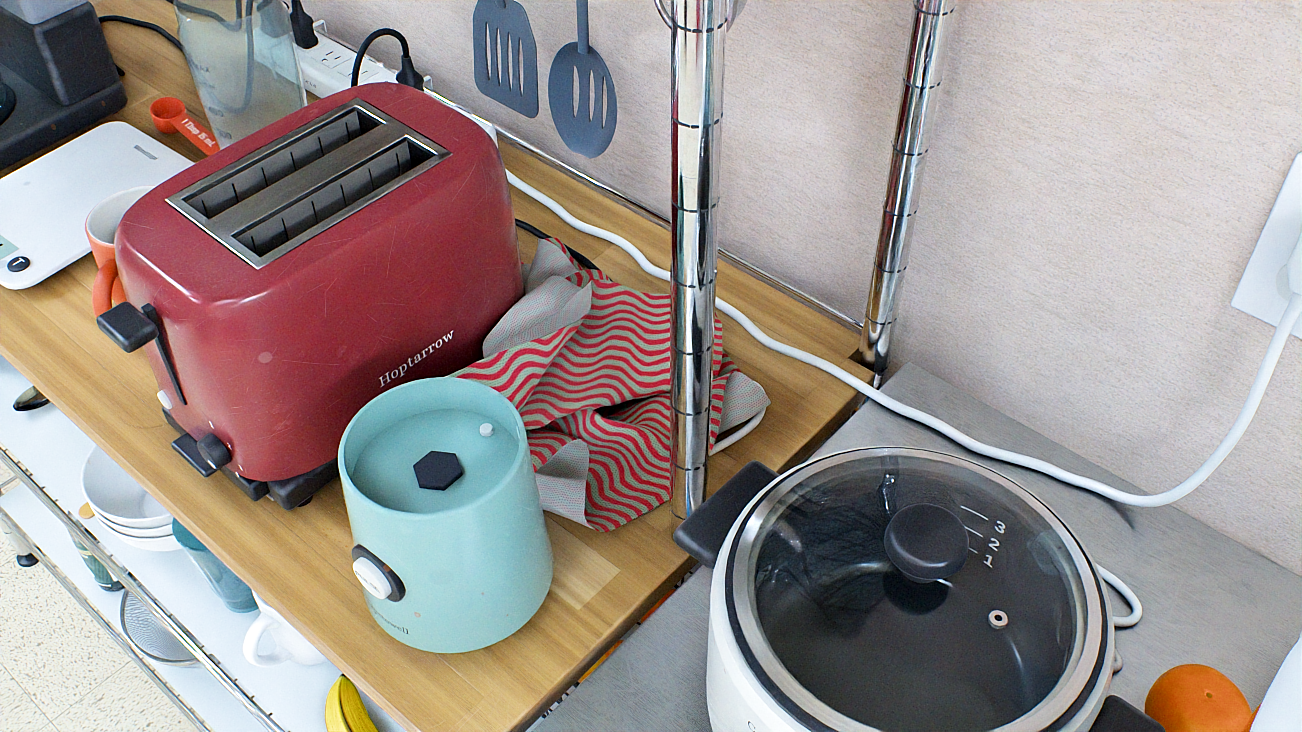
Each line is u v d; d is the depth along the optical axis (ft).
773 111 3.005
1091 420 2.861
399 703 2.411
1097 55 2.332
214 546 2.712
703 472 2.507
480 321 2.883
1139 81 2.303
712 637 2.067
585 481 2.675
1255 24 2.096
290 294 2.407
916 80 2.474
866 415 2.943
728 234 3.387
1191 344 2.553
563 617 2.549
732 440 2.869
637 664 2.470
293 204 2.573
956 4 2.482
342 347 2.567
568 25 3.351
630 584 2.607
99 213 3.039
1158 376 2.657
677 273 2.119
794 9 2.778
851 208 3.009
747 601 2.007
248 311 2.374
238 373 2.452
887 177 2.686
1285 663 1.548
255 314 2.382
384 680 2.447
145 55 4.128
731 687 1.991
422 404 2.449
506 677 2.451
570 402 2.765
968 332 2.973
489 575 2.326
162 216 2.533
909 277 3.006
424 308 2.704
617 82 3.346
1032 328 2.827
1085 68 2.365
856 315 3.215
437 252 2.653
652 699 2.414
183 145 3.754
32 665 5.810
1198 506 2.783
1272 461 2.576
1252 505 2.676
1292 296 2.266
